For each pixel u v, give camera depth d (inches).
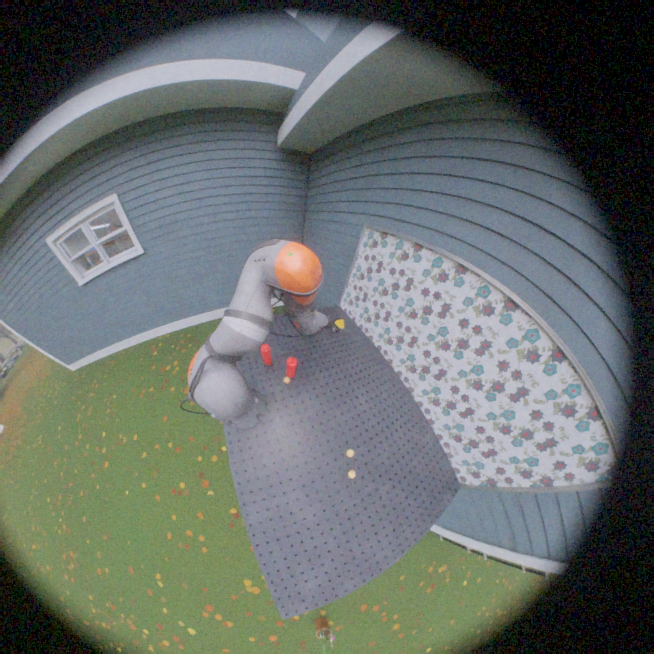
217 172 28.57
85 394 47.20
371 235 26.64
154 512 25.68
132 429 43.73
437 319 19.52
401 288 25.42
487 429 11.05
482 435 11.79
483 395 12.37
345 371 33.26
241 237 57.05
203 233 48.35
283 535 13.27
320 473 19.87
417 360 26.29
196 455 43.22
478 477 10.45
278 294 97.49
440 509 11.99
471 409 14.51
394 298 28.25
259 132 18.67
